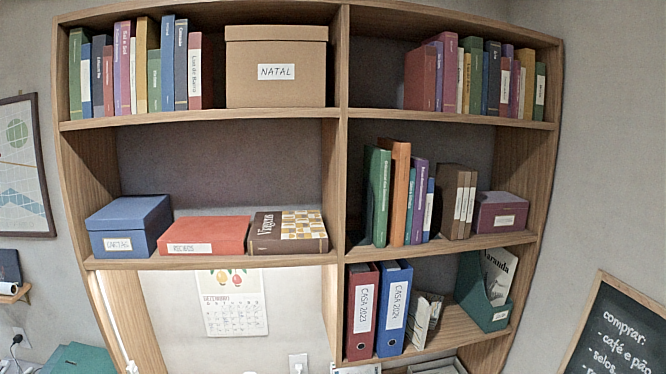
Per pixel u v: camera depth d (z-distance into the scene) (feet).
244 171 3.149
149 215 2.370
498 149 3.547
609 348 1.992
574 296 2.514
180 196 3.082
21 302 2.970
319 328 3.850
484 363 3.727
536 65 2.550
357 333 2.788
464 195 2.728
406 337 3.229
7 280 2.732
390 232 2.767
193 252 2.423
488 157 3.637
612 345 1.967
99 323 2.285
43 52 2.368
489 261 3.583
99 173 2.488
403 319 2.828
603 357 2.037
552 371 2.660
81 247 2.133
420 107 2.510
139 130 2.825
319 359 3.995
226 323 3.560
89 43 1.829
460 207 2.753
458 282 3.822
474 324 3.379
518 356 3.239
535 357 2.952
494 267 3.479
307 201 3.356
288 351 3.867
